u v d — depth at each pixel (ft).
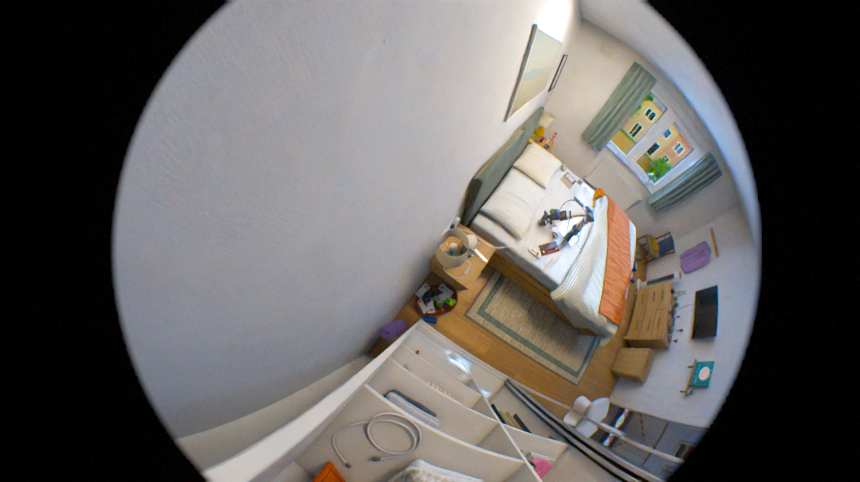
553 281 4.554
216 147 0.228
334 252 1.271
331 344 2.237
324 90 0.467
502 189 4.973
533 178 5.463
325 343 2.020
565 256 4.747
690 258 2.951
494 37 0.829
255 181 0.464
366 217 1.387
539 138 6.687
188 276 0.259
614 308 3.916
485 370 5.068
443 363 3.664
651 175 4.290
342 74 0.466
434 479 0.655
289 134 0.483
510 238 4.876
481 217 5.060
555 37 1.355
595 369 5.001
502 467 0.804
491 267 6.493
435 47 0.654
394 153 1.170
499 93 1.778
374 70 0.561
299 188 0.702
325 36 0.260
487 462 0.845
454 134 1.685
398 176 1.407
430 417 1.603
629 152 4.771
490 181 3.992
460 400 2.582
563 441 1.518
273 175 0.532
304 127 0.522
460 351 5.289
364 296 2.375
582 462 0.814
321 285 1.334
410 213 2.079
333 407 0.435
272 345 1.005
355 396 1.074
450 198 3.071
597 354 5.236
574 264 4.475
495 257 5.559
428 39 0.573
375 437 0.941
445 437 0.971
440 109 1.203
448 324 5.838
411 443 0.940
